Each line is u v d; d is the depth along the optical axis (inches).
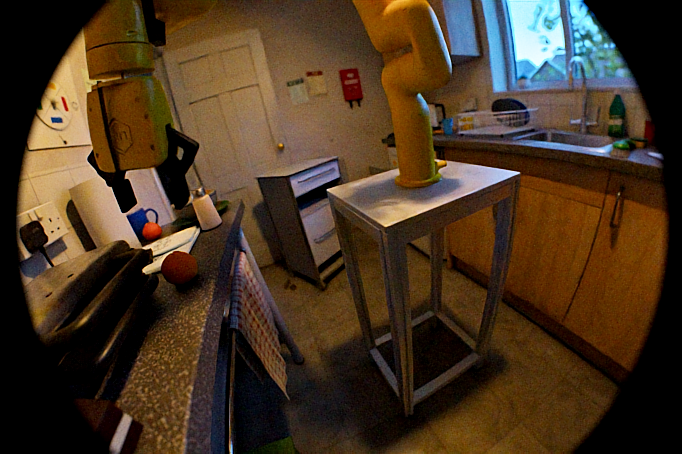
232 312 18.93
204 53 53.36
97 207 16.41
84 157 19.25
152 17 5.98
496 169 21.74
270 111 65.69
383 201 19.58
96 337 6.68
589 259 24.24
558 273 29.76
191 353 7.61
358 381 37.84
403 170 22.08
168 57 50.19
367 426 30.04
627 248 18.67
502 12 41.63
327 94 75.52
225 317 39.54
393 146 67.69
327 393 36.64
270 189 57.69
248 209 74.65
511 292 43.55
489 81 49.82
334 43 69.76
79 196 15.12
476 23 44.30
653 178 13.56
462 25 43.43
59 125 14.96
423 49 14.31
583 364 26.73
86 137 19.62
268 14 59.38
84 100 19.41
